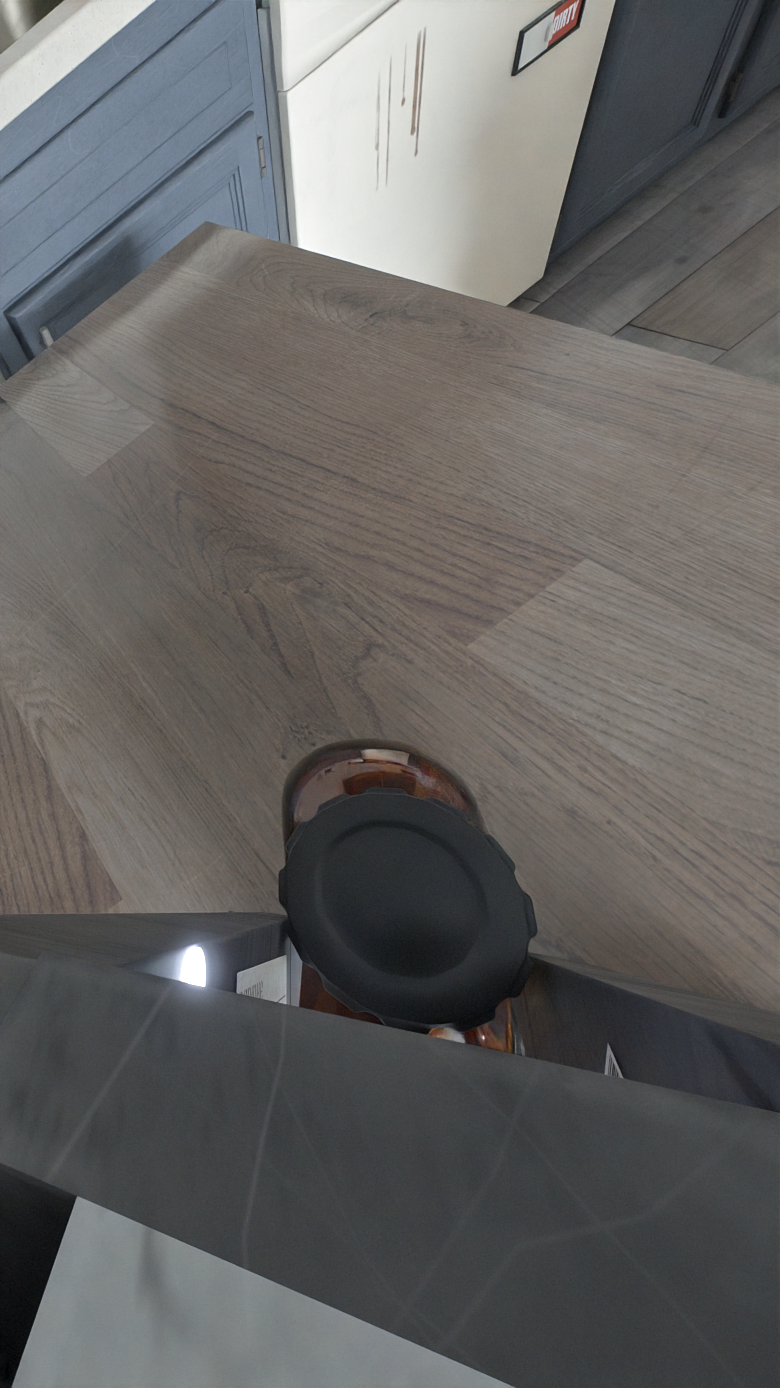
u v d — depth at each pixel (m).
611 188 1.130
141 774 0.330
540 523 0.305
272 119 0.760
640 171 1.130
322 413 0.403
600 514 0.294
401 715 0.288
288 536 0.366
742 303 1.092
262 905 0.273
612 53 0.921
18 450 0.533
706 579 0.262
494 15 0.774
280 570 0.356
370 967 0.076
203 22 0.641
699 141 1.184
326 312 0.450
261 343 0.464
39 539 0.462
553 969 0.071
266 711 0.318
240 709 0.324
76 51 0.591
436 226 0.959
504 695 0.273
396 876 0.078
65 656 0.394
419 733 0.281
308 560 0.352
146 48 0.646
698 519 0.275
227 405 0.446
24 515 0.484
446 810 0.081
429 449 0.353
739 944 0.205
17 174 0.650
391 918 0.076
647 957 0.213
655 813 0.231
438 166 0.886
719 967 0.205
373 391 0.393
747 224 1.166
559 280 1.290
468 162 0.907
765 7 1.030
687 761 0.235
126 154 0.686
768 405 0.286
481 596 0.299
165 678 0.354
